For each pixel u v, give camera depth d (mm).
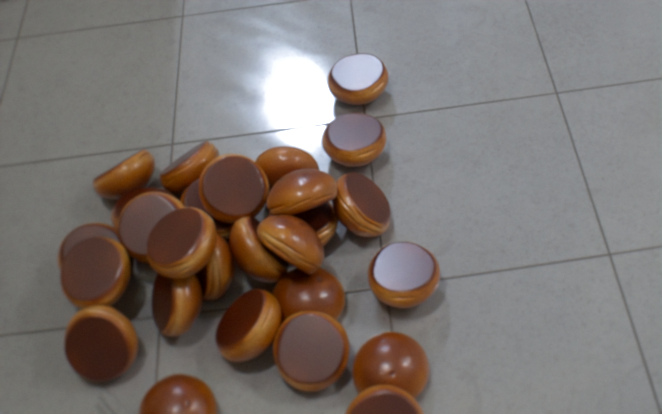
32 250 1331
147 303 1256
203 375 1173
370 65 1488
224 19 1678
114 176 1326
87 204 1388
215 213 1261
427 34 1612
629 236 1284
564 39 1581
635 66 1523
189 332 1220
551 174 1373
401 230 1318
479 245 1291
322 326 1144
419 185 1375
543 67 1535
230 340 1147
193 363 1186
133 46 1641
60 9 1732
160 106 1529
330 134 1389
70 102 1549
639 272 1241
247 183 1280
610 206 1323
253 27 1656
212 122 1495
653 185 1345
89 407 1148
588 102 1472
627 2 1638
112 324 1147
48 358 1201
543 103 1477
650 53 1542
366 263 1282
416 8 1664
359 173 1399
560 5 1644
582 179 1362
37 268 1308
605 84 1498
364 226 1262
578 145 1409
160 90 1556
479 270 1261
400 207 1348
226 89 1547
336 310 1199
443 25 1626
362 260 1286
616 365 1146
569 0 1653
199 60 1603
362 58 1502
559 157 1395
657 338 1168
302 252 1164
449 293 1239
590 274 1245
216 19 1679
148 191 1344
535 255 1272
